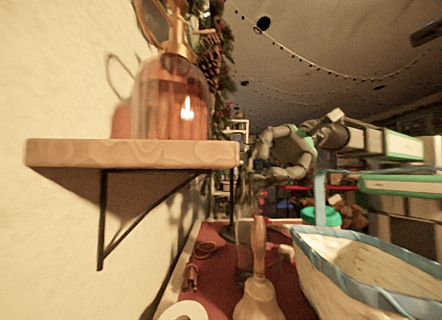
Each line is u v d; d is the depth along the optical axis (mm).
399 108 3060
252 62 1847
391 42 1550
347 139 369
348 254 264
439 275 166
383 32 1440
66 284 109
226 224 563
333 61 1822
